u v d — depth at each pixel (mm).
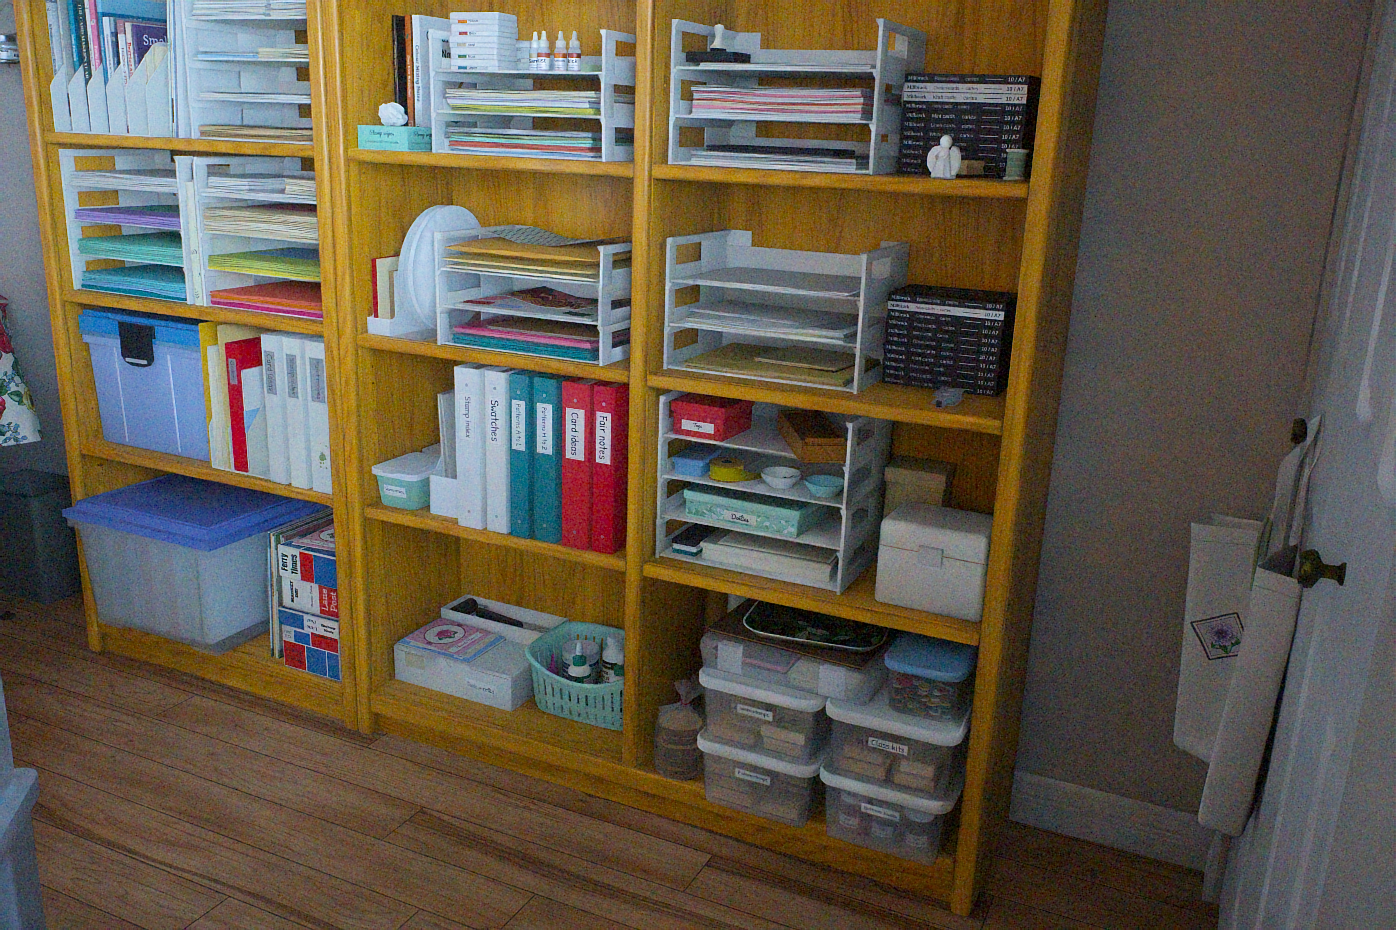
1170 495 1910
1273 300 1779
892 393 1826
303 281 2496
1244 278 1789
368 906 1851
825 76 1882
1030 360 1626
